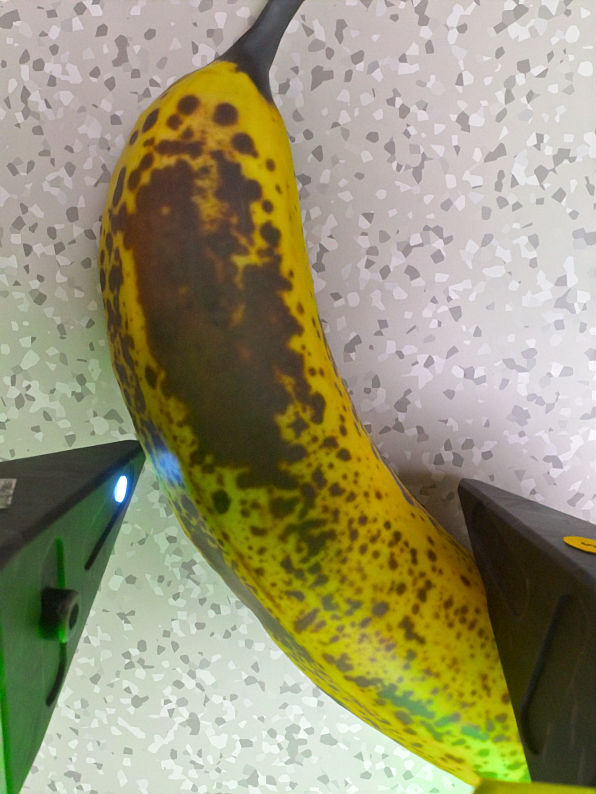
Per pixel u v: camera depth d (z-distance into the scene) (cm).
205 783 13.6
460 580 9.3
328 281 11.6
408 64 10.9
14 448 12.7
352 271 11.6
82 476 8.2
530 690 7.7
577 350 11.5
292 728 13.2
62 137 11.6
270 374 8.7
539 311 11.4
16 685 6.0
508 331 11.5
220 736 13.4
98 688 13.4
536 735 7.5
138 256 8.7
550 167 11.0
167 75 11.2
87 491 7.8
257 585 9.0
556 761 6.8
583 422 11.7
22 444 12.6
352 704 9.7
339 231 11.5
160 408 8.8
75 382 12.3
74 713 13.6
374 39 10.9
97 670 13.3
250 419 8.6
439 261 11.4
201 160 8.7
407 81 10.9
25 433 12.6
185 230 8.6
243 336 8.7
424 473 12.1
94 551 8.6
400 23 10.8
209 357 8.6
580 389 11.6
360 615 8.8
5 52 11.4
